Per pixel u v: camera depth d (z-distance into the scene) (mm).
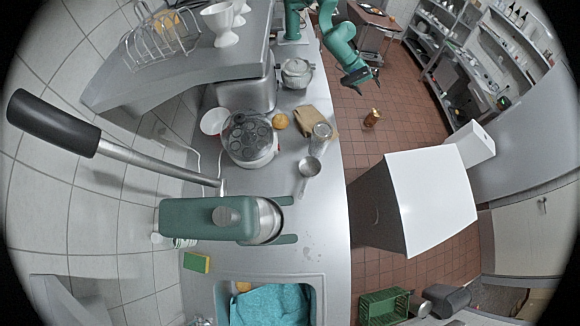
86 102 179
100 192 238
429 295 964
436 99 1989
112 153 100
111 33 195
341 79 598
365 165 1600
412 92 2004
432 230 583
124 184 322
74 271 108
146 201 405
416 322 826
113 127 282
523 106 455
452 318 621
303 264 521
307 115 700
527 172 471
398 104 1901
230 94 596
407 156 718
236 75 214
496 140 811
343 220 575
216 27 176
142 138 399
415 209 625
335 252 534
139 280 292
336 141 689
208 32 239
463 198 627
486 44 922
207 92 801
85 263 145
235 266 516
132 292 248
